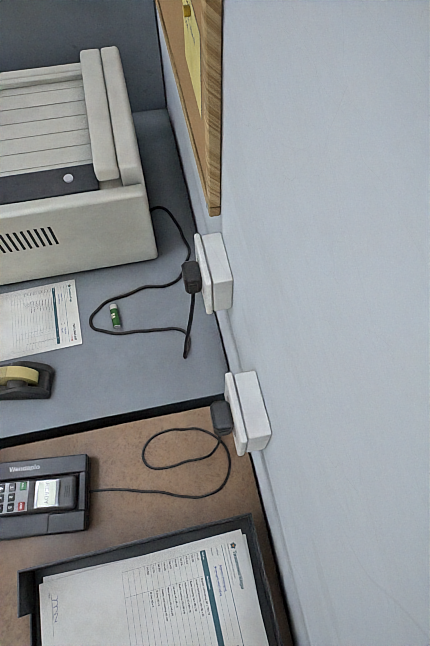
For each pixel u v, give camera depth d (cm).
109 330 88.3
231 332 71.9
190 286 61.4
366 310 20.0
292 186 27.2
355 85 17.3
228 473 73.0
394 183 15.8
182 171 111.1
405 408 18.1
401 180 15.4
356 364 22.3
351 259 20.6
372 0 15.2
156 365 85.0
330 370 26.5
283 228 30.8
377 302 18.8
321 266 24.7
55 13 95.1
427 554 18.7
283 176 28.6
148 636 62.3
